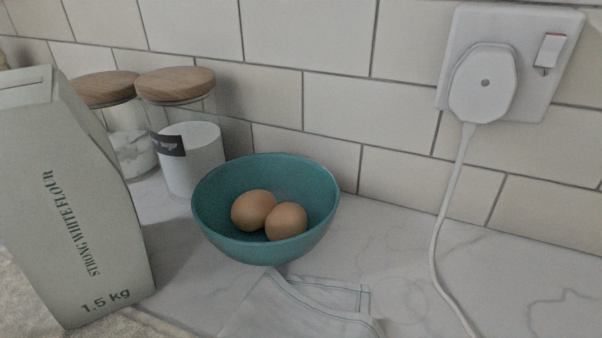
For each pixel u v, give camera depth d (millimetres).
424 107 328
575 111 276
